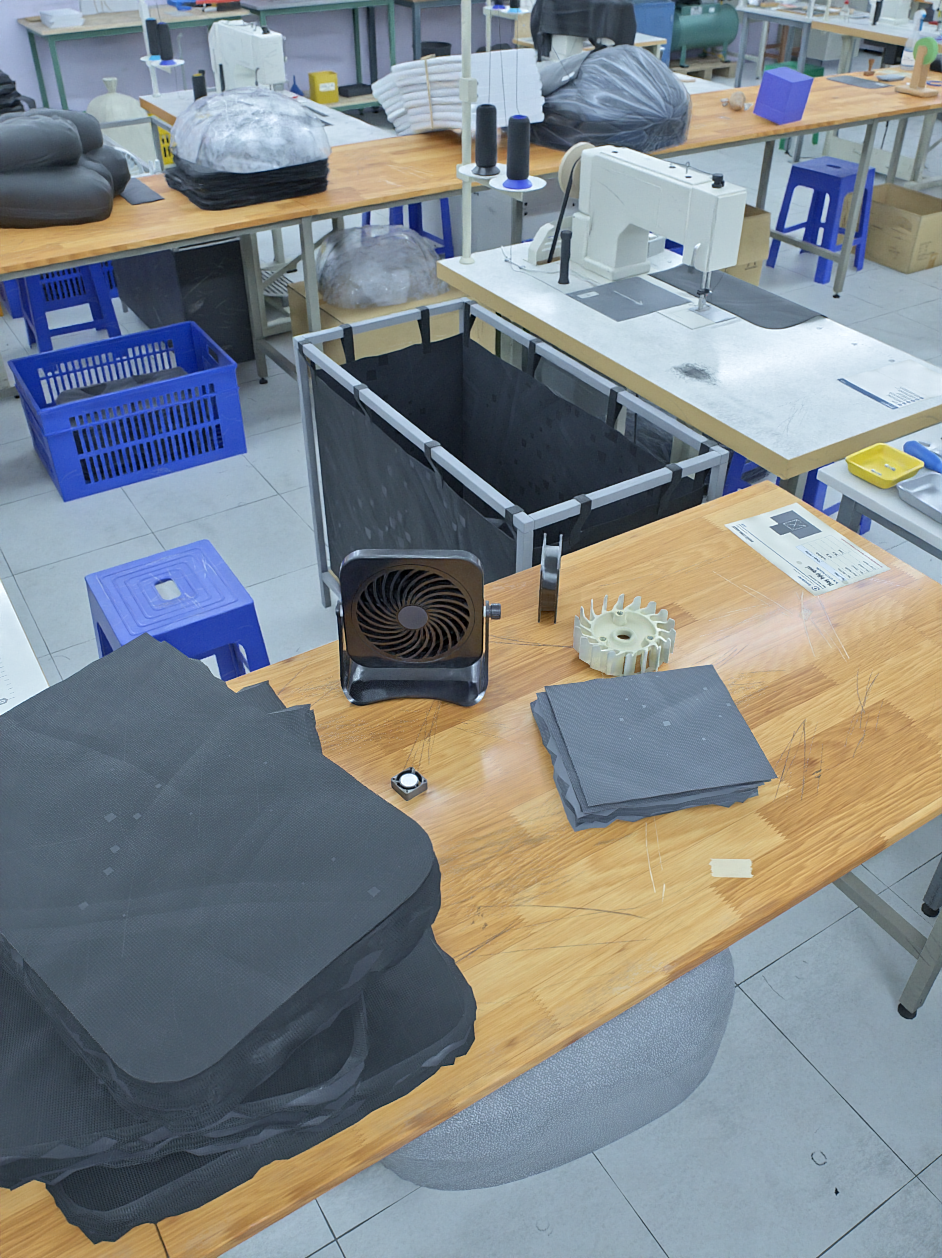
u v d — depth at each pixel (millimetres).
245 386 3779
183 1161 825
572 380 2494
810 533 1619
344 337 2324
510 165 2267
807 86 3741
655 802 1151
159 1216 817
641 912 1063
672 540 1605
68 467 3093
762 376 2071
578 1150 1587
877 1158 1602
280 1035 768
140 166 3373
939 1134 1631
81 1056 808
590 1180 1580
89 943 795
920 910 1970
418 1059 900
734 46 8683
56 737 974
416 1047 904
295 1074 827
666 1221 1532
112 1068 755
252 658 2063
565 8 4626
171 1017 747
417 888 839
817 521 1646
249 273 3539
